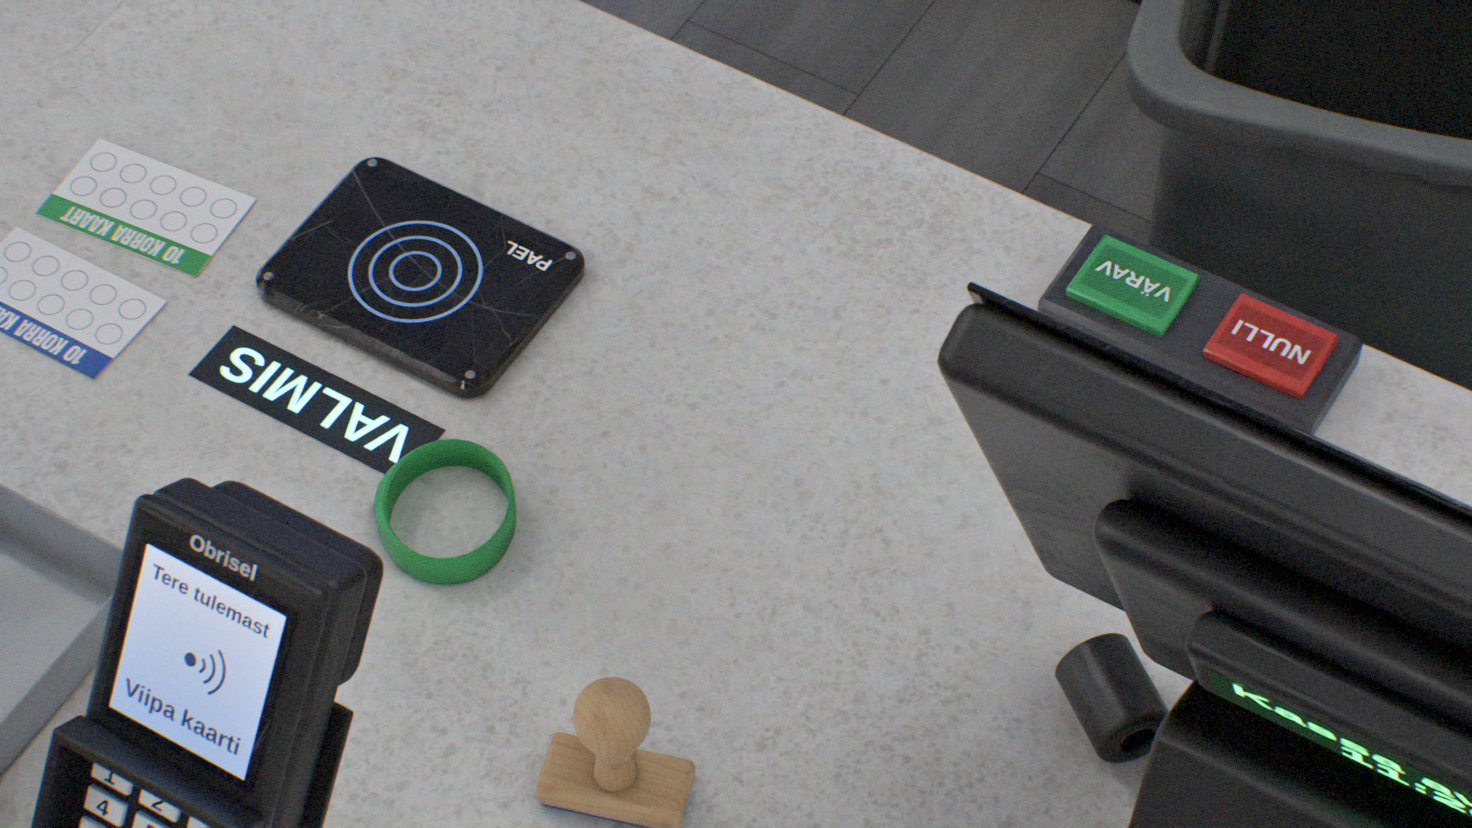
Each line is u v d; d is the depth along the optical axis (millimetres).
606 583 1372
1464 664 983
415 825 1297
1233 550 1010
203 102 1546
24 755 1317
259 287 1461
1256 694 1009
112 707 1087
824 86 2793
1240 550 1011
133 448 1415
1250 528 979
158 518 1058
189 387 1437
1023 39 2830
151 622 1069
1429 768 982
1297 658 998
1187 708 1087
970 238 1495
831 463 1413
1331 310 1703
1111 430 977
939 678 1343
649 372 1444
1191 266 1459
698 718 1330
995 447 1066
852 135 1535
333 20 1581
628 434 1422
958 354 994
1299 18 2162
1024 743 1323
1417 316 1688
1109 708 1295
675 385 1439
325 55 1566
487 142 1531
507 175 1518
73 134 1533
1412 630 992
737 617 1361
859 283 1477
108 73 1558
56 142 1529
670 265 1484
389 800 1304
